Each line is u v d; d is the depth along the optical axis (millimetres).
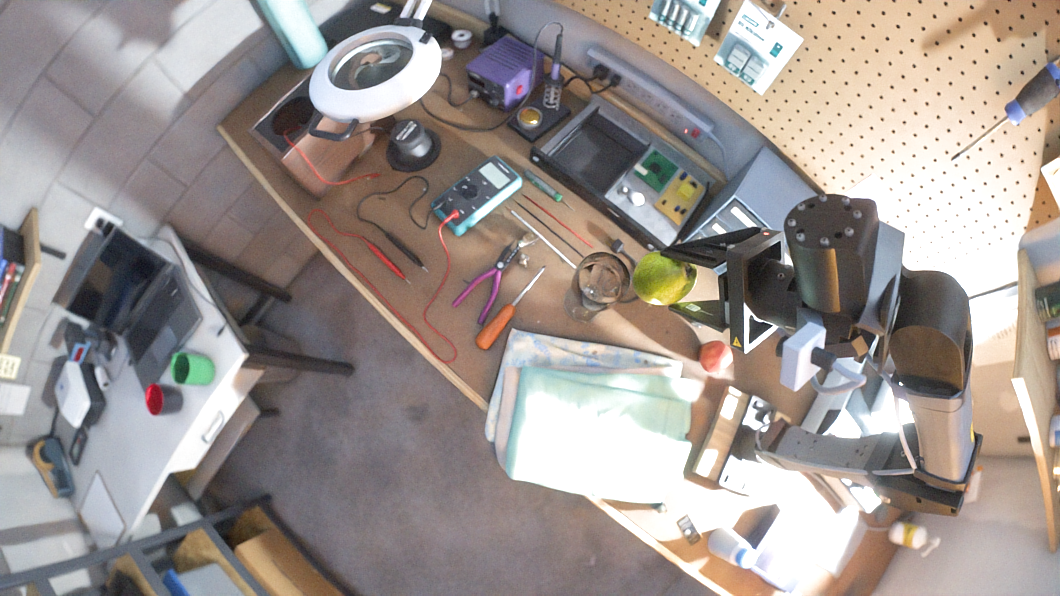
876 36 254
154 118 624
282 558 1156
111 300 674
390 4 858
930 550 442
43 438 628
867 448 307
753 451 555
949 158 268
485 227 732
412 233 729
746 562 483
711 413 651
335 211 742
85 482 650
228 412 873
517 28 766
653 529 601
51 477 597
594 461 610
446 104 806
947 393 152
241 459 1440
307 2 763
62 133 399
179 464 768
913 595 399
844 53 311
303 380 1536
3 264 300
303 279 1643
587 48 690
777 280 268
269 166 774
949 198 301
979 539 314
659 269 366
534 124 745
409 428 1498
